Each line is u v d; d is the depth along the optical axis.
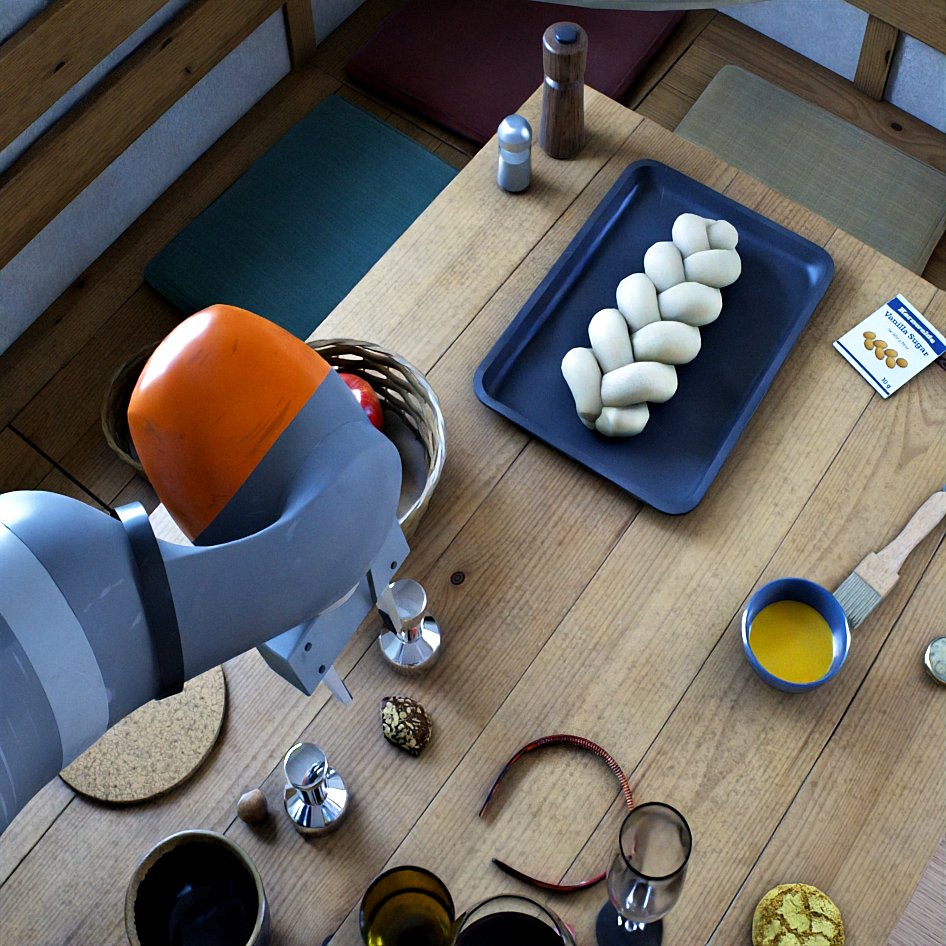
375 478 0.792
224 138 1.987
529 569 1.286
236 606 0.739
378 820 1.171
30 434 1.740
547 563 1.288
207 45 1.808
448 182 1.882
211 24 1.793
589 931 1.118
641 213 1.495
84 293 1.851
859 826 1.154
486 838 1.160
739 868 1.140
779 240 1.456
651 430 1.356
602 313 1.356
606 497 1.322
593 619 1.259
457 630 1.257
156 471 0.792
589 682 1.229
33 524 0.694
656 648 1.243
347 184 1.887
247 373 0.780
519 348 1.405
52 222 1.771
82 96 1.703
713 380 1.384
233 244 1.835
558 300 1.437
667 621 1.256
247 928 1.111
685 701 1.217
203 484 0.777
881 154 1.895
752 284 1.443
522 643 1.249
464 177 1.529
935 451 1.338
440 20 2.046
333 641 0.984
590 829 1.162
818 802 1.166
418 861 1.152
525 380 1.389
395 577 1.285
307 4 1.988
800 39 2.035
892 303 1.424
